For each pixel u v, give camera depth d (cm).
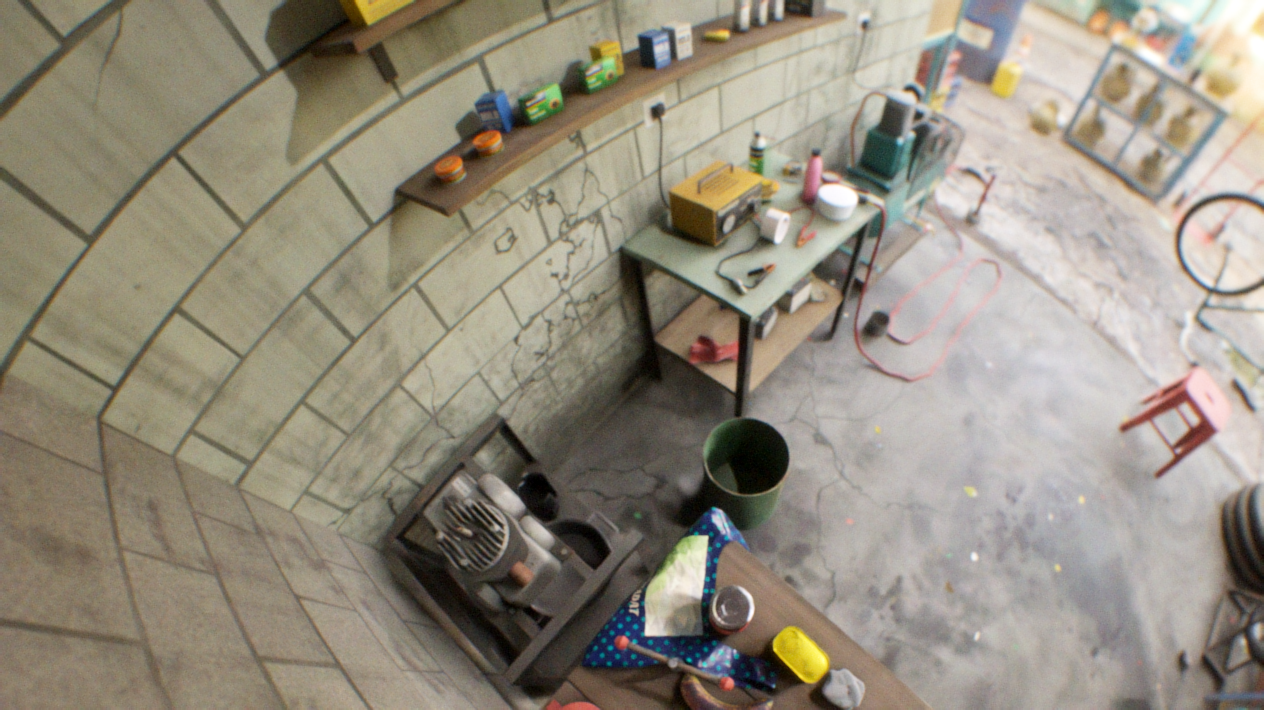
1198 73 119.8
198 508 60.9
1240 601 147.4
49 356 33.1
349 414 96.0
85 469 37.5
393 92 51.0
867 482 180.3
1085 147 219.9
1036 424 179.9
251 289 57.9
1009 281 198.7
